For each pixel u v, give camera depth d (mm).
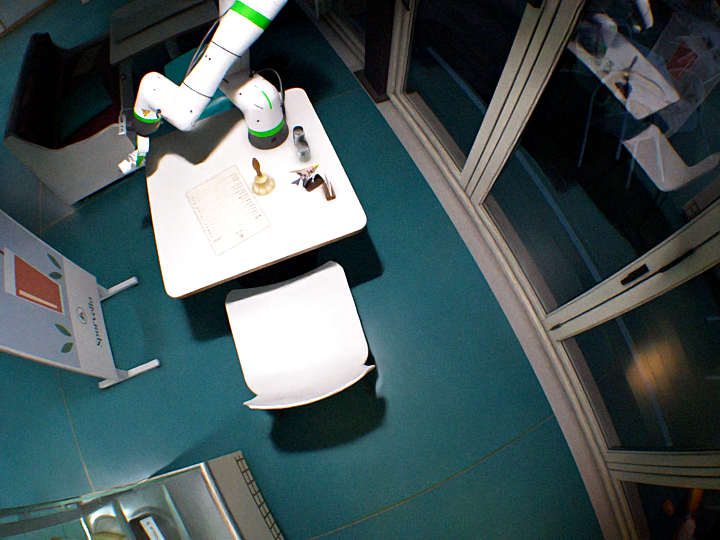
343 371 1368
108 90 1958
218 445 1697
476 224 2088
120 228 2121
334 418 1754
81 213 2167
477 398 1776
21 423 1658
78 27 3071
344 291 1484
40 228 2136
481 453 1675
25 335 1040
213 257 1250
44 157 1664
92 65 2064
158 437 1698
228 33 913
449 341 1882
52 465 1584
